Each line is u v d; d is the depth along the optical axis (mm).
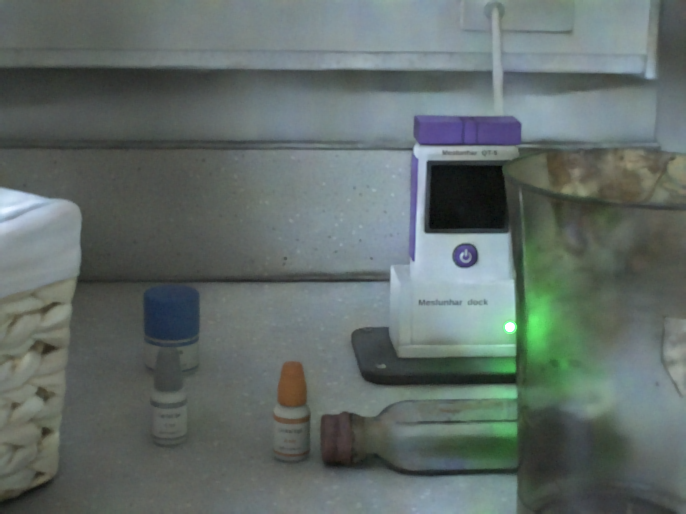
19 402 745
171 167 1129
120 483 787
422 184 948
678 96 1168
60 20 1070
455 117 956
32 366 746
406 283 953
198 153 1129
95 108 1124
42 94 1118
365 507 765
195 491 779
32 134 1125
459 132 941
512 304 962
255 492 780
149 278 1145
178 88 1126
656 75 1157
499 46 1076
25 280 723
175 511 755
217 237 1146
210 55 1087
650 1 1105
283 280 1154
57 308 757
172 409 830
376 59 1099
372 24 1091
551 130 1160
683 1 1149
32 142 1115
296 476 801
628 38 1110
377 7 1088
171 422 832
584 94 1155
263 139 1142
